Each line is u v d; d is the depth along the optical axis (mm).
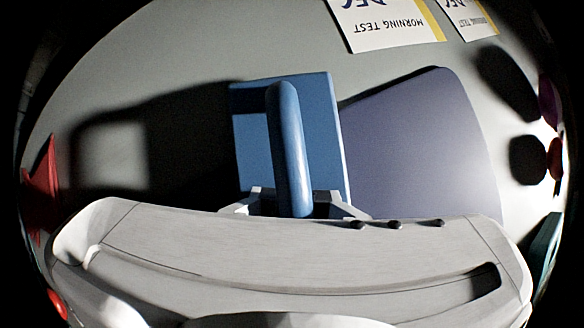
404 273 66
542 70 199
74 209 168
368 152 176
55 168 163
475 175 178
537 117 190
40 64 695
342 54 183
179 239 76
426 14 188
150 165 174
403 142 177
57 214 151
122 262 61
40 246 156
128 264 61
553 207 185
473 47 190
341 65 182
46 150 154
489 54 190
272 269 68
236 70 180
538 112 191
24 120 739
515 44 196
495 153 183
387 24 185
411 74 184
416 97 179
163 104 177
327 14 185
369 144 176
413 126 178
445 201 175
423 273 64
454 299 53
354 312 55
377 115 177
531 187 184
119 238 69
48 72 1037
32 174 150
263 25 183
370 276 66
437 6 191
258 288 62
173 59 179
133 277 56
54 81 1037
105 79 176
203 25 181
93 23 1074
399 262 71
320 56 182
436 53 186
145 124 175
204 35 181
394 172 175
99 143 173
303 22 184
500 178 182
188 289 59
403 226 90
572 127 201
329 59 182
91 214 75
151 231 77
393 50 185
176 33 181
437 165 177
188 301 54
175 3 182
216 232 83
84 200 169
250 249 76
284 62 181
